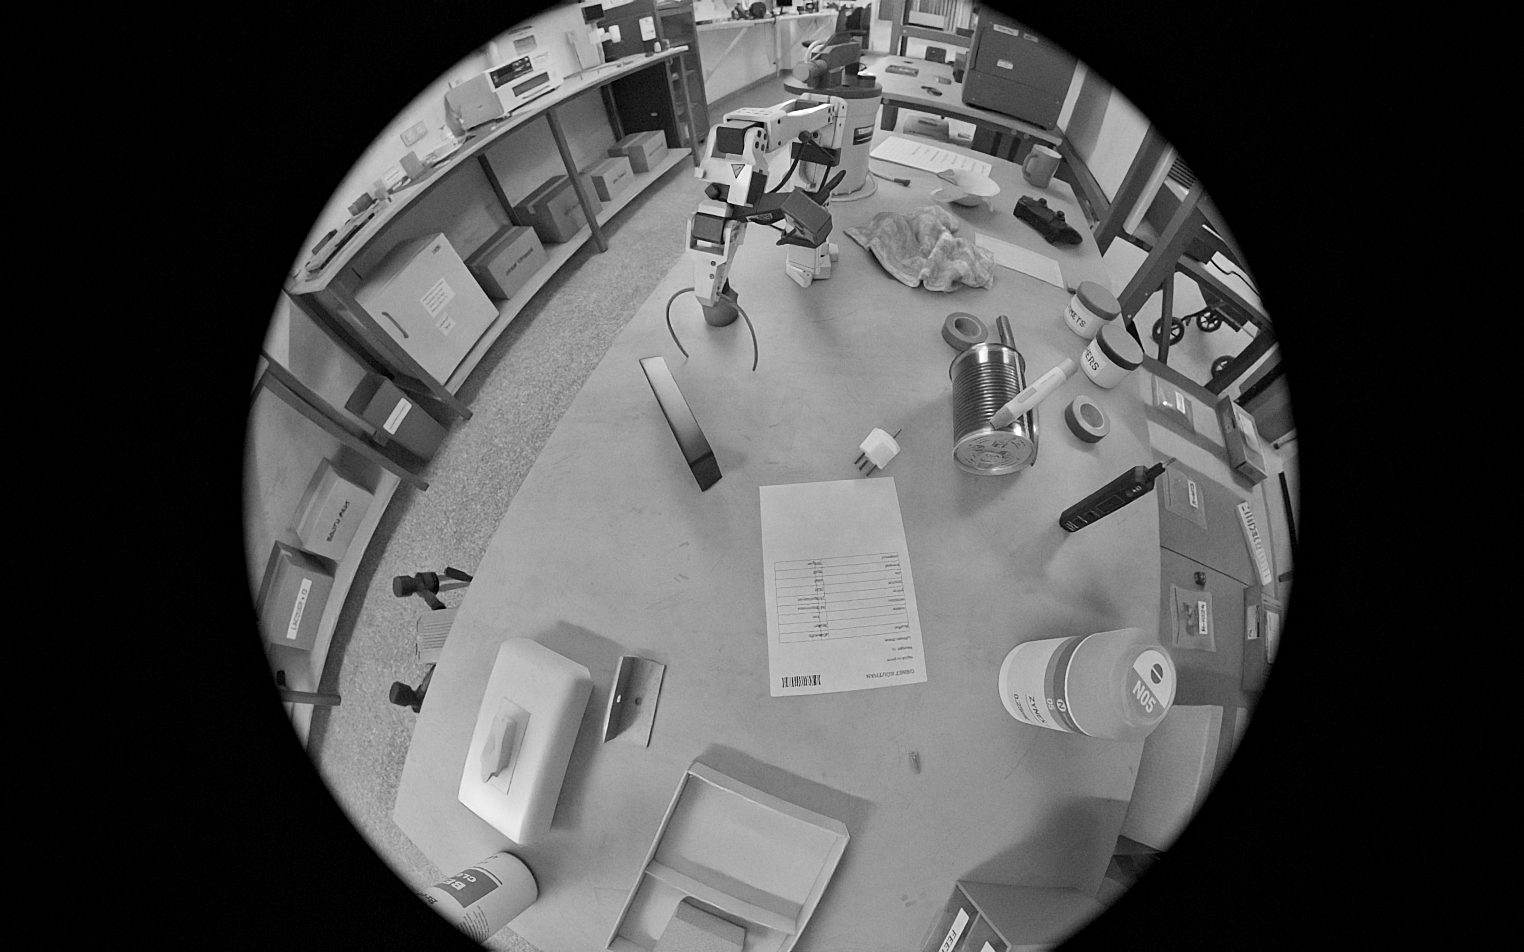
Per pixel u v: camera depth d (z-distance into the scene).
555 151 1.849
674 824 0.270
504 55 1.065
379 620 1.114
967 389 0.359
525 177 1.761
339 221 0.848
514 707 0.272
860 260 0.547
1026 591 0.337
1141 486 0.249
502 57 1.011
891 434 0.416
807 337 0.481
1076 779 0.258
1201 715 0.291
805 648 0.332
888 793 0.277
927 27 1.210
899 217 0.509
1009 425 0.317
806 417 0.430
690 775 0.289
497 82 0.957
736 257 0.564
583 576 0.370
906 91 0.845
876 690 0.314
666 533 0.384
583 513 0.398
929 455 0.403
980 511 0.374
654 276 1.759
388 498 1.186
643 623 0.349
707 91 2.857
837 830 0.248
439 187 1.290
